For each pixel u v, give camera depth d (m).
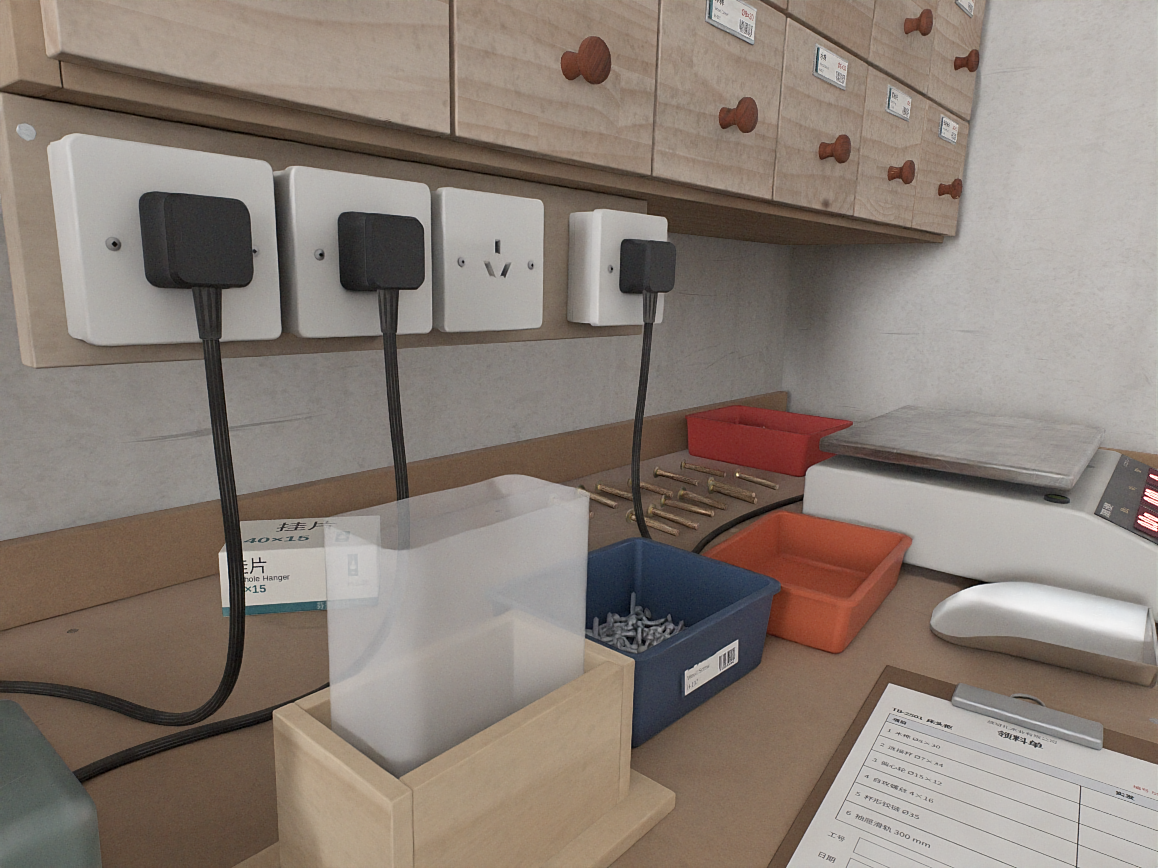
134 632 0.537
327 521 0.628
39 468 0.559
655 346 1.113
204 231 0.327
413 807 0.262
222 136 0.385
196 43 0.328
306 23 0.363
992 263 1.183
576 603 0.533
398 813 0.257
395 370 0.419
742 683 0.490
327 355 0.718
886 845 0.348
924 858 0.341
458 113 0.435
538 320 0.526
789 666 0.514
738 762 0.410
